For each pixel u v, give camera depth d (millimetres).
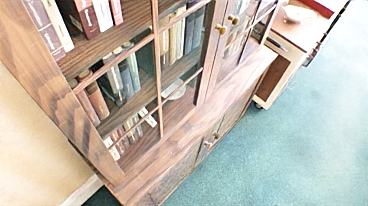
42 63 280
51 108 338
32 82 284
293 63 1283
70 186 1180
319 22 1306
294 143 1684
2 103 593
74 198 1257
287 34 1228
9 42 231
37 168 877
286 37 1215
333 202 1464
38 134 773
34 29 245
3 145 677
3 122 630
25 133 722
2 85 563
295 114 1816
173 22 454
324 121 1795
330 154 1648
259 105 1772
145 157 829
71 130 408
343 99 1920
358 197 1486
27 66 265
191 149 965
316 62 2127
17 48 242
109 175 676
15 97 615
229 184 1509
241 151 1634
